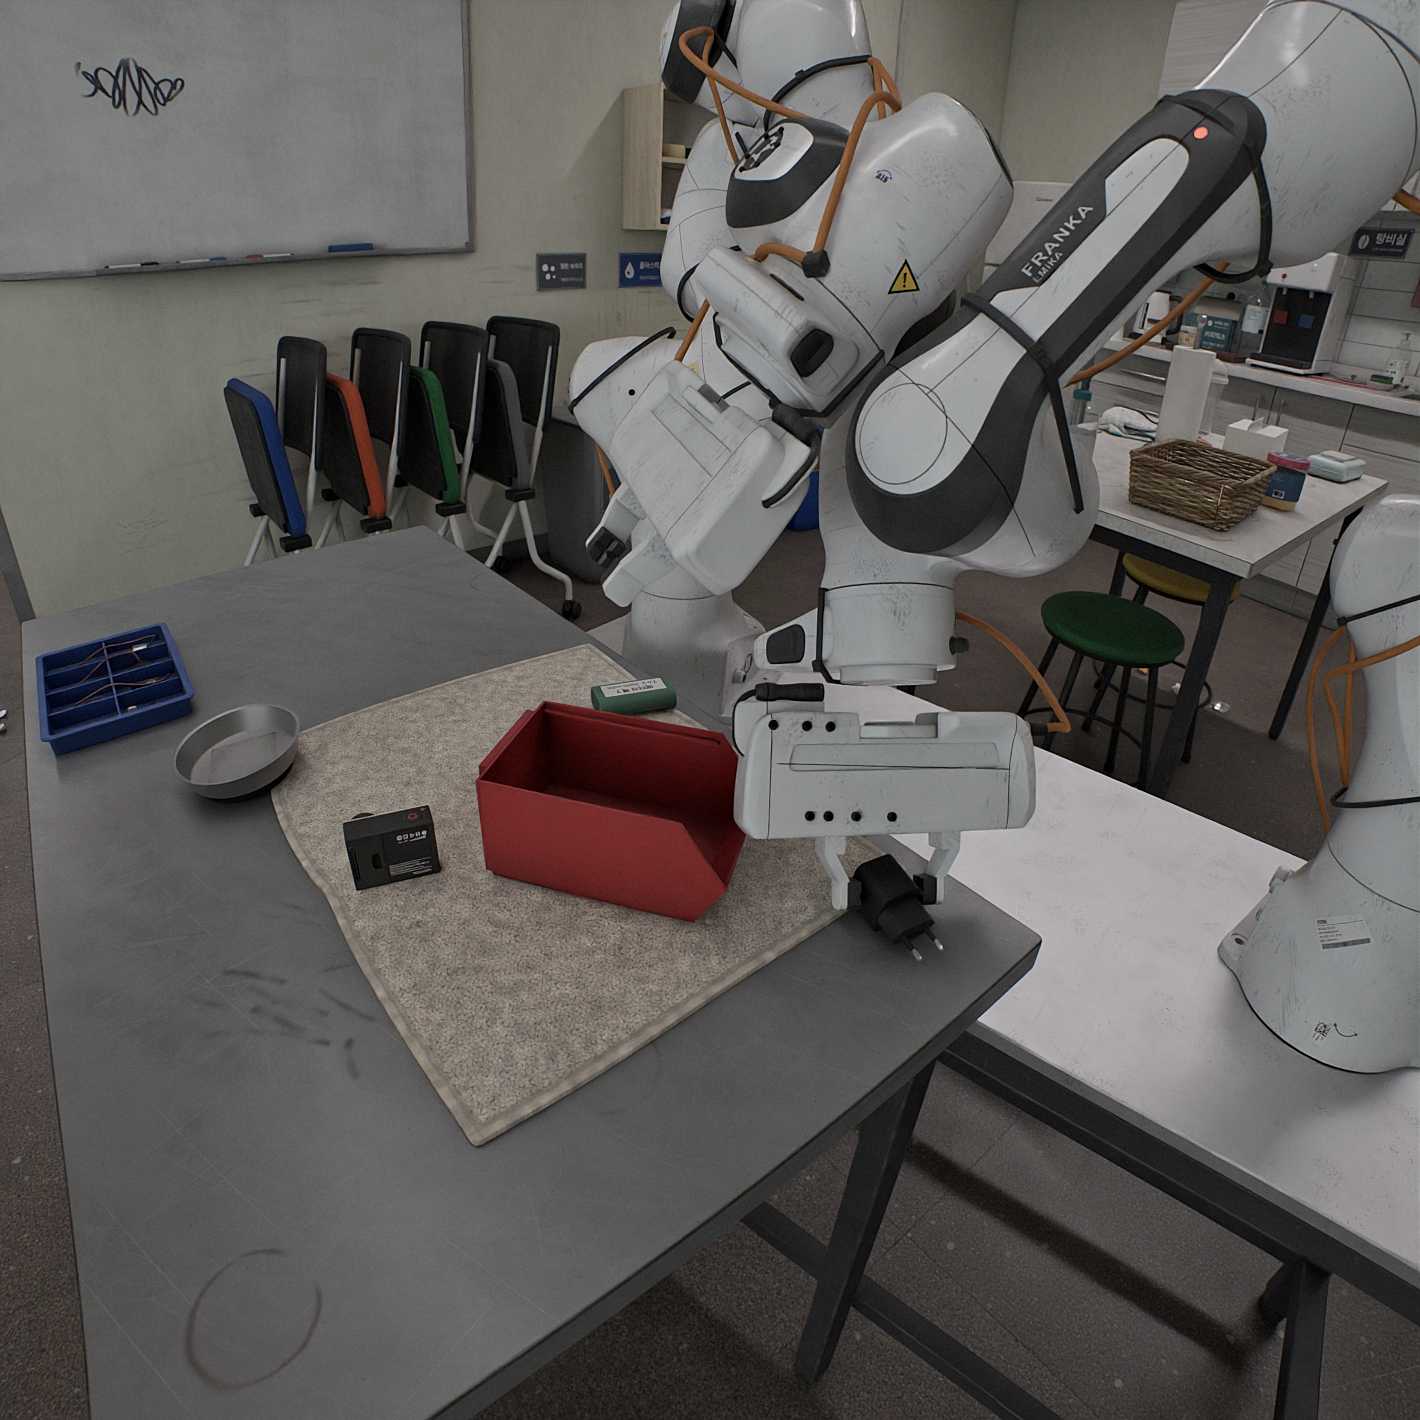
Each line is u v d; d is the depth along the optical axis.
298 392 2.174
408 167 2.285
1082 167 3.628
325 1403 0.285
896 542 0.421
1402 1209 0.460
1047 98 3.640
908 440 0.387
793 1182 1.114
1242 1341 0.904
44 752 0.658
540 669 0.814
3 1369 0.829
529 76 2.400
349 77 2.077
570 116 2.541
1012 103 3.781
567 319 2.856
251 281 2.157
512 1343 0.312
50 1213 0.975
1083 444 1.386
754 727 0.518
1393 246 2.795
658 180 2.622
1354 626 0.514
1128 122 3.397
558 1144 0.397
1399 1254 0.437
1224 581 1.245
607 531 0.509
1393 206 2.554
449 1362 0.303
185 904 0.519
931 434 0.381
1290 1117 0.519
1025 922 0.695
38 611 2.112
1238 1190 0.496
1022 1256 1.012
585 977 0.488
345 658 0.829
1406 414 2.525
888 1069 0.443
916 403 0.386
